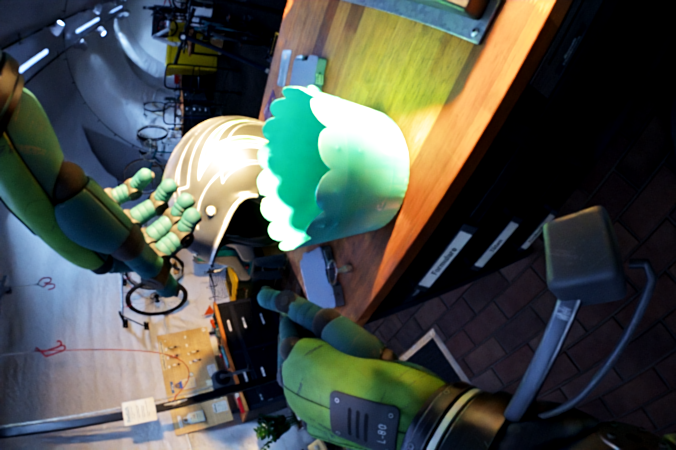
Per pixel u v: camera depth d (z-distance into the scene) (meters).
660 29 0.410
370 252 0.403
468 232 0.381
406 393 0.128
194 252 0.440
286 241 0.368
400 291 0.526
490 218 0.493
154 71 8.333
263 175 0.409
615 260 0.060
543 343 0.083
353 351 0.152
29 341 1.532
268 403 2.350
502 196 0.449
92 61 4.380
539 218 0.710
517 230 0.662
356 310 0.444
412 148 0.321
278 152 0.409
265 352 2.726
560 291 0.073
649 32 0.436
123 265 0.150
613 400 0.716
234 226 0.586
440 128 0.284
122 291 2.606
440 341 1.452
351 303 0.455
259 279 3.041
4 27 1.457
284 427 2.062
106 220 0.116
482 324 1.233
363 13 0.361
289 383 0.159
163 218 0.200
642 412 0.617
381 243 0.382
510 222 0.480
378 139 0.299
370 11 0.348
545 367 0.081
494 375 1.174
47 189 0.088
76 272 2.410
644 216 0.659
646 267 0.059
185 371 2.613
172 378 2.504
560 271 0.073
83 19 3.682
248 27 3.974
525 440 0.081
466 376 1.310
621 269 0.062
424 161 0.308
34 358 1.501
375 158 0.293
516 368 1.080
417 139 0.313
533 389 0.084
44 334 1.705
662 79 0.543
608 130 0.594
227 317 2.861
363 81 0.380
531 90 0.268
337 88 0.435
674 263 0.579
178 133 6.297
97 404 1.802
